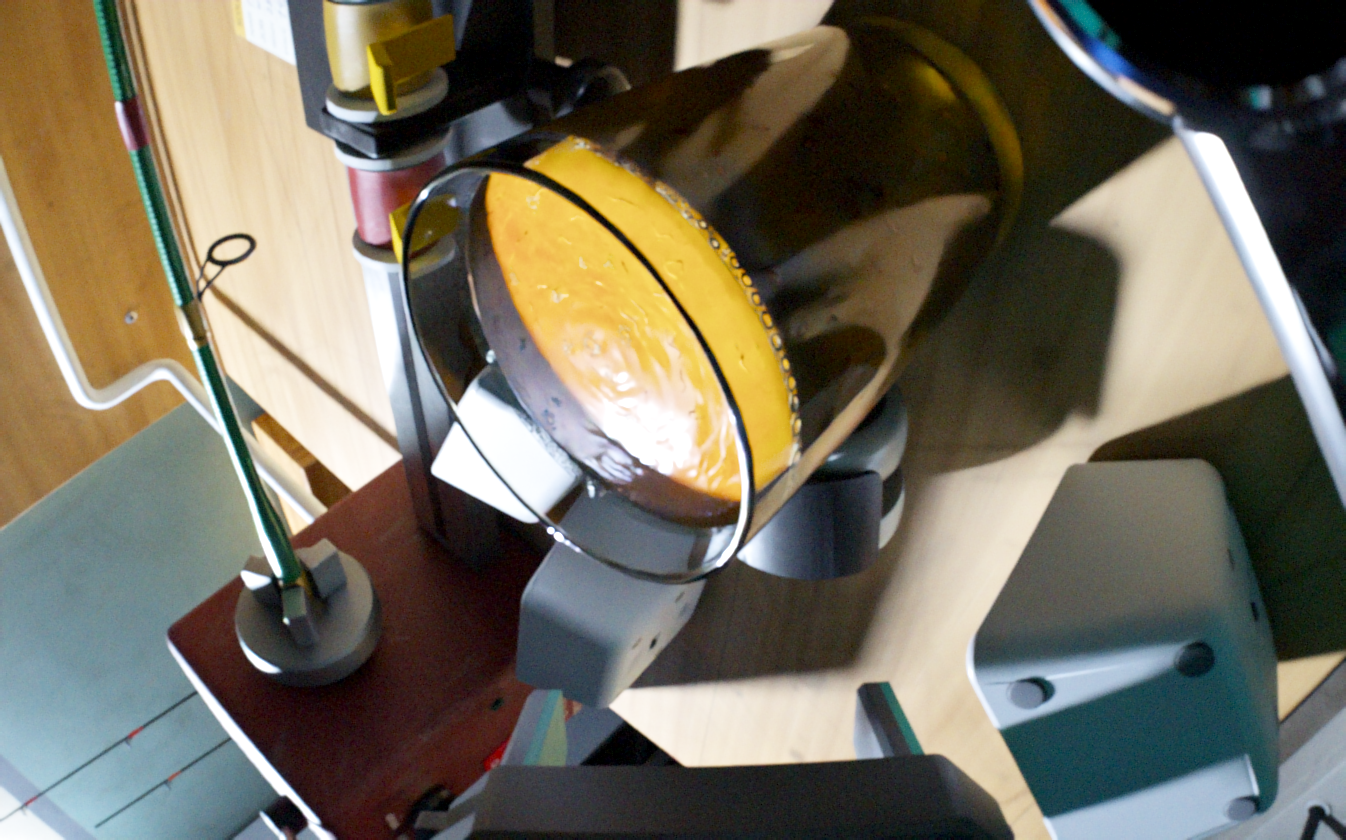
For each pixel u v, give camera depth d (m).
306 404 0.610
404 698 0.405
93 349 0.602
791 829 0.156
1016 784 0.308
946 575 0.278
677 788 0.170
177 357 0.669
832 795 0.164
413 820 0.410
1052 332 0.208
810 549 0.235
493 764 0.453
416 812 0.409
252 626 0.387
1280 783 1.186
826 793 0.165
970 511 0.257
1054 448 0.225
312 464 0.752
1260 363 0.172
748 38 0.222
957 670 0.298
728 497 0.156
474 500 0.421
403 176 0.224
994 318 0.218
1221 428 0.187
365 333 0.477
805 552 0.236
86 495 0.675
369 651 0.398
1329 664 0.189
